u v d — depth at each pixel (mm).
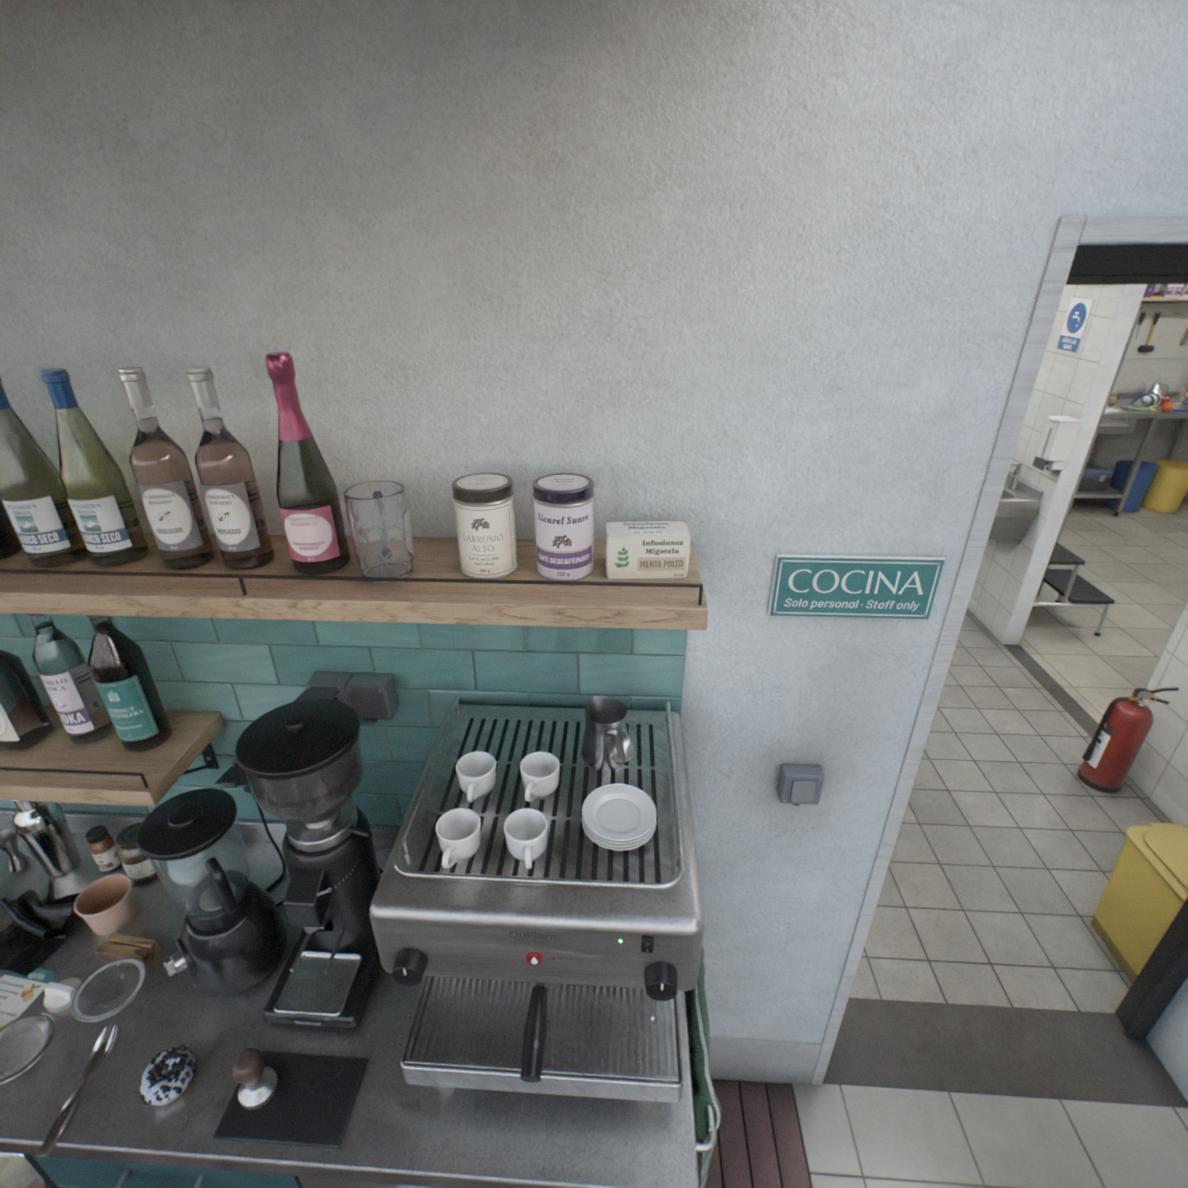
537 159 869
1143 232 859
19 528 1004
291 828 1131
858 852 1422
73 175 914
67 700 1198
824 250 896
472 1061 984
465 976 907
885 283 910
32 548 1018
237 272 958
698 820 1409
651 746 1131
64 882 1410
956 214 867
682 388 993
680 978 876
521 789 1043
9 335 1023
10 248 964
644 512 1090
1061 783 2878
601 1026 1068
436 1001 1064
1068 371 3365
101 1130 1008
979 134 826
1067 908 2333
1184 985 1820
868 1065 1890
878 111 821
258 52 835
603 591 945
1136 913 2057
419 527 1130
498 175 880
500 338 977
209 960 1136
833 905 1505
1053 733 3175
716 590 1149
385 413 1041
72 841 1428
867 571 1103
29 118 885
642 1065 1016
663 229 897
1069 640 3926
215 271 960
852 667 1204
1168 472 5661
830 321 937
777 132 838
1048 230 868
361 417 1047
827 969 1614
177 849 1029
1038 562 3645
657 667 1218
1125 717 2678
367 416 1045
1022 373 948
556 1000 1063
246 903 1174
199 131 879
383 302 964
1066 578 4114
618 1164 964
